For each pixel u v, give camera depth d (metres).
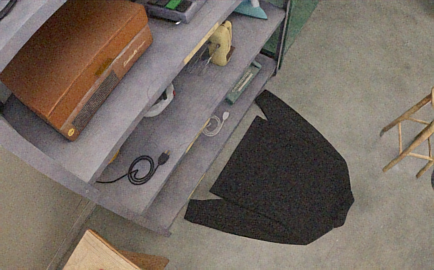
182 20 0.787
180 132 1.135
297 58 1.937
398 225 1.466
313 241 1.465
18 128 0.698
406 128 1.703
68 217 1.392
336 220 1.486
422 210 1.484
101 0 0.671
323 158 1.628
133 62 0.734
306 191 1.566
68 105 0.587
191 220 1.538
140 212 1.019
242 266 1.444
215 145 1.573
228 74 1.230
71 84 0.568
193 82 1.222
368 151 1.657
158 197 1.475
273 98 1.803
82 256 0.638
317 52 1.955
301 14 1.936
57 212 1.284
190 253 1.481
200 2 0.802
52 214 1.251
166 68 0.742
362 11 2.132
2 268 0.998
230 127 1.610
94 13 0.651
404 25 2.081
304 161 1.638
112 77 0.684
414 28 2.071
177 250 1.489
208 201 1.574
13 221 0.994
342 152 1.663
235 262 1.454
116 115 0.695
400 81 1.848
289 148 1.671
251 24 1.341
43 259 1.301
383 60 1.923
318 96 1.815
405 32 2.046
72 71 0.580
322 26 2.056
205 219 1.536
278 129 1.711
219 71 1.238
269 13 1.369
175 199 1.468
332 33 2.026
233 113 1.643
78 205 1.437
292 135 1.689
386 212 1.504
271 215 1.519
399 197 1.532
